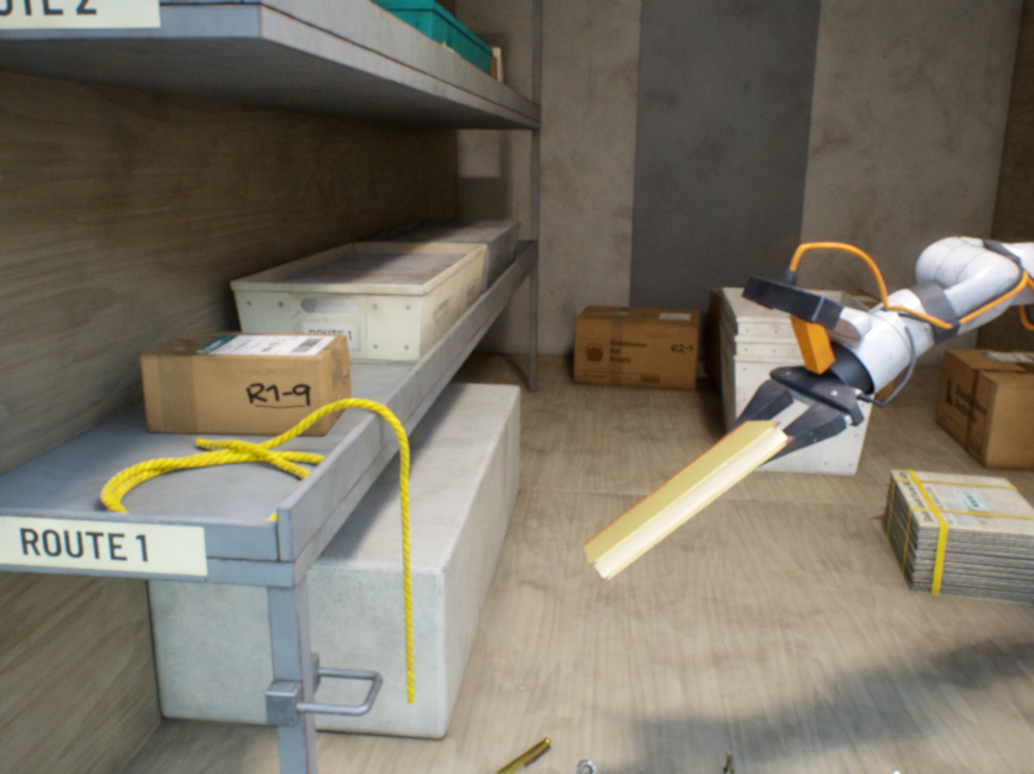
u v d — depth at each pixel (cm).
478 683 129.9
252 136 144.4
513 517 189.4
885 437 245.2
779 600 154.8
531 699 126.2
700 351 336.4
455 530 121.9
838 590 158.5
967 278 94.0
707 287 329.7
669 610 151.1
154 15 59.6
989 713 123.7
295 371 97.3
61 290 95.8
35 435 92.3
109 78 91.7
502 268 227.1
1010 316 296.8
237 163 139.1
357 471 85.3
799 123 312.2
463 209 333.3
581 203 327.9
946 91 304.9
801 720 121.9
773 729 120.0
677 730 119.6
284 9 62.9
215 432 99.4
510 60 318.4
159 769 111.4
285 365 97.1
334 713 70.2
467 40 159.4
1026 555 152.0
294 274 156.6
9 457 88.4
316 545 73.9
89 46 63.9
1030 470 219.1
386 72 90.9
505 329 342.8
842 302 246.3
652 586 159.5
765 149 315.5
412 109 151.7
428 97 119.1
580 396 284.6
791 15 304.0
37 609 93.6
